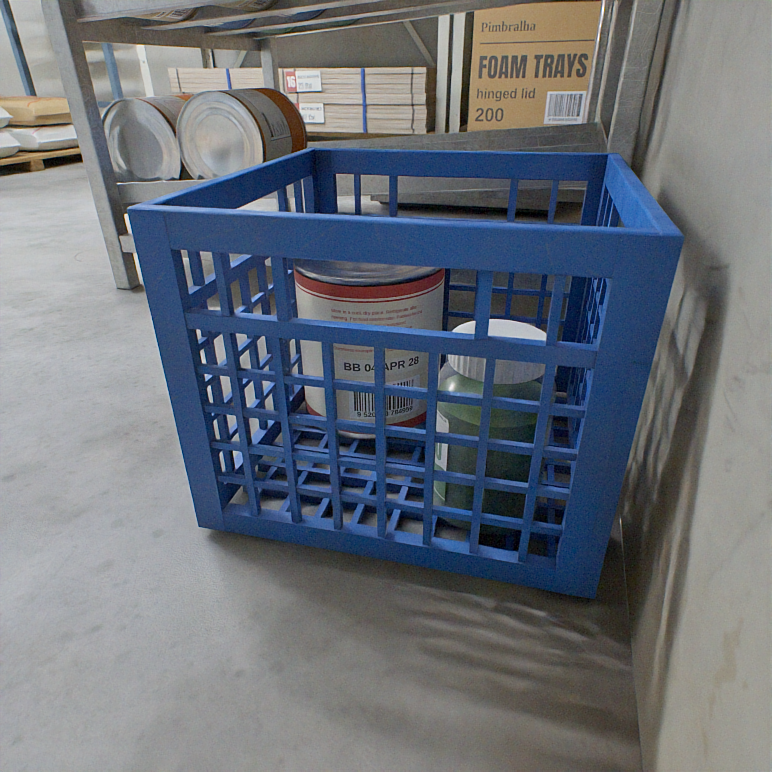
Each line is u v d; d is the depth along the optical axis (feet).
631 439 1.177
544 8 5.841
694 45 1.660
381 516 1.460
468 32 7.339
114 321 3.067
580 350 1.116
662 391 1.371
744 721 0.685
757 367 0.793
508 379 1.358
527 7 5.871
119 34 3.292
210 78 6.855
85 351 2.741
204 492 1.566
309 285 1.806
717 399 0.946
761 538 0.703
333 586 1.482
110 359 2.664
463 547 1.462
